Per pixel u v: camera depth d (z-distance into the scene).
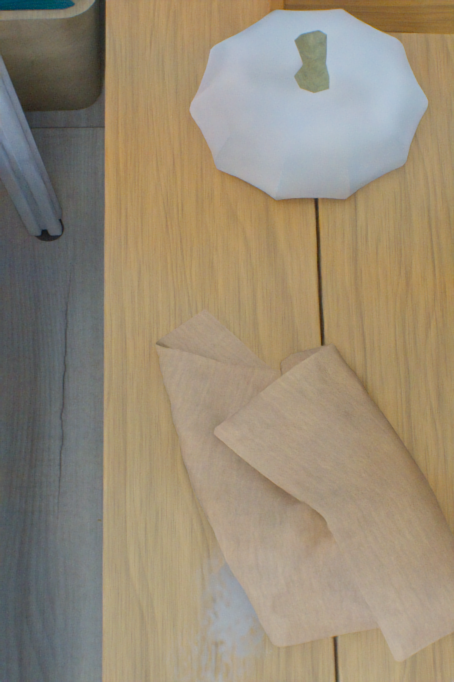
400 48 0.720
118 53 0.805
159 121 0.792
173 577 0.716
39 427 1.193
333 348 0.728
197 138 0.789
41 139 1.273
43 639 1.141
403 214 0.775
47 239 1.237
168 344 0.748
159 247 0.769
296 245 0.770
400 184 0.781
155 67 0.802
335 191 0.721
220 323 0.755
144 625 0.708
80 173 1.264
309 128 0.688
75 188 1.259
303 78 0.691
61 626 1.144
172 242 0.770
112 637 0.707
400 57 0.710
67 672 1.133
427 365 0.749
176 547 0.720
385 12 0.780
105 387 0.746
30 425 1.194
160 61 0.803
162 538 0.722
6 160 1.024
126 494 0.728
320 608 0.699
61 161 1.267
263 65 0.699
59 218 1.226
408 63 0.727
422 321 0.757
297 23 0.705
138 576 0.716
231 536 0.699
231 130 0.699
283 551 0.691
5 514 1.171
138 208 0.776
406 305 0.760
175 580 0.715
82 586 1.154
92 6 1.051
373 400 0.744
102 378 1.206
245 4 0.814
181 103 0.795
